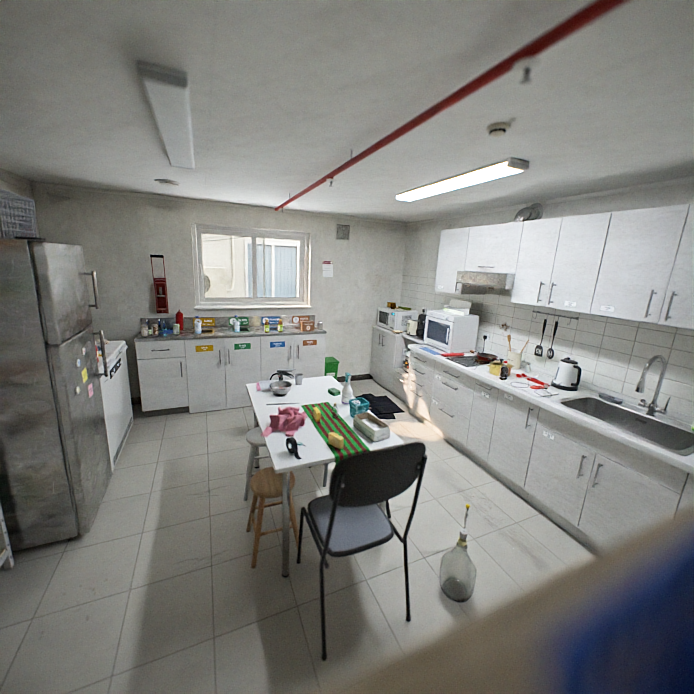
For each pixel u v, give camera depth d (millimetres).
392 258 4755
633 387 2302
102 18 876
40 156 2220
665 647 123
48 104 1414
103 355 2296
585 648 91
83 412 2018
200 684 1360
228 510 2303
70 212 3226
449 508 2423
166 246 3611
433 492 2587
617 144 1551
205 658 1449
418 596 1766
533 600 225
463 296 3764
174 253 3657
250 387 2596
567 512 2191
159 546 1993
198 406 3680
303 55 993
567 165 1886
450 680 179
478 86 961
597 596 230
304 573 1865
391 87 1148
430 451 3160
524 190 2516
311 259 4286
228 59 1031
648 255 1927
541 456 2344
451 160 1896
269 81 1147
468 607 1721
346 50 960
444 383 3207
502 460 2661
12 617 1573
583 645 91
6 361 1670
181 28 900
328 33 892
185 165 2099
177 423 3458
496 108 1261
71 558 1888
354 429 2018
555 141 1551
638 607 103
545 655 91
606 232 2120
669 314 1852
